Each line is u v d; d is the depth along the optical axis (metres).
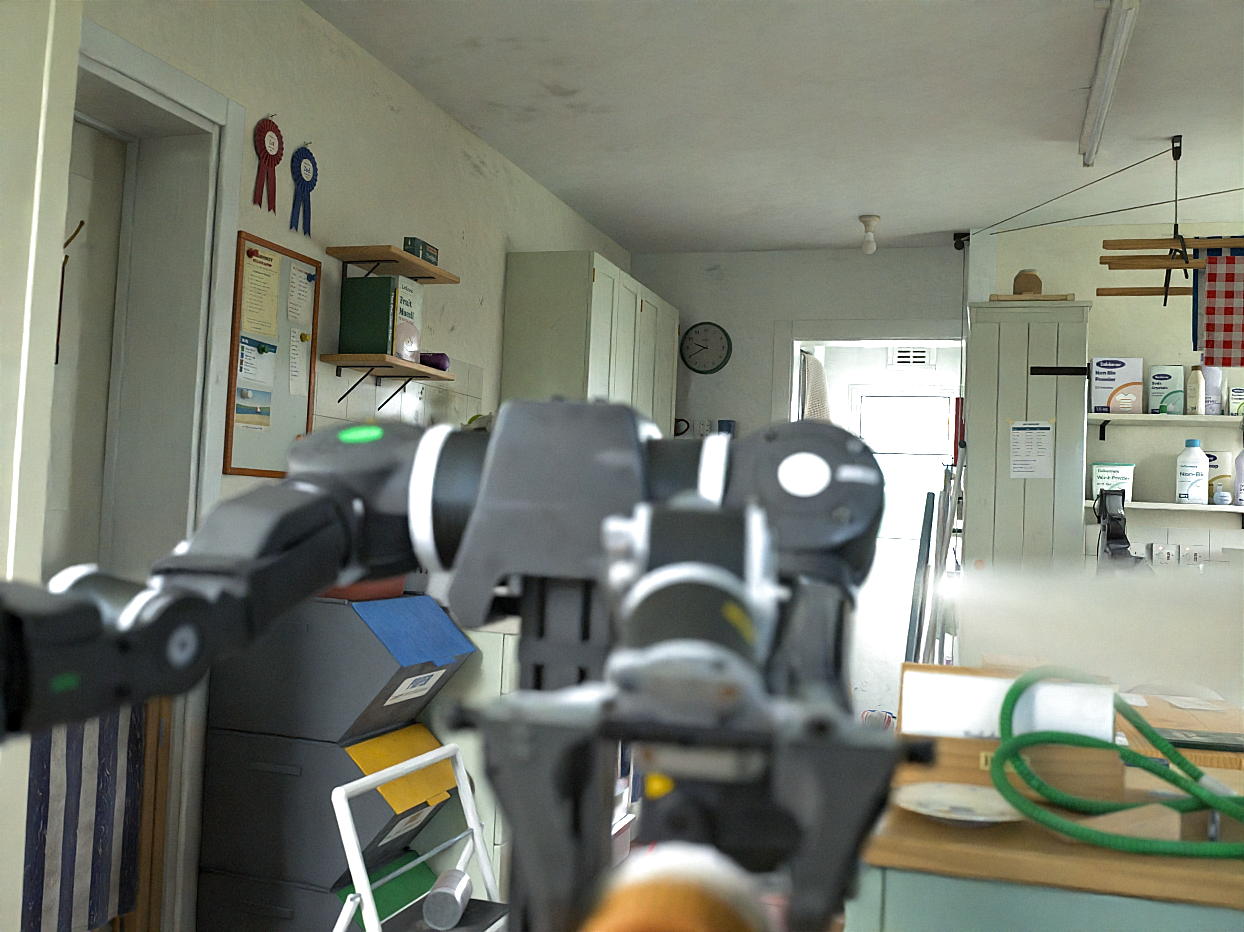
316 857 2.534
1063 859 1.023
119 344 2.682
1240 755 2.294
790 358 5.448
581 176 4.442
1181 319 4.666
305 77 3.005
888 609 6.522
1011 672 1.331
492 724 0.407
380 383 3.414
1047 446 4.223
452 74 3.445
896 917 1.070
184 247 2.658
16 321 1.581
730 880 0.360
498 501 0.754
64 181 1.647
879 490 0.731
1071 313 4.249
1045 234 4.847
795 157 4.091
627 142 4.010
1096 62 3.131
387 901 2.622
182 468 2.622
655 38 3.120
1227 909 0.989
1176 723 2.665
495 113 3.772
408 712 2.795
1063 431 4.212
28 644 0.541
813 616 0.688
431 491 0.768
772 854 0.620
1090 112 3.380
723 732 0.419
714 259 5.606
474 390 4.029
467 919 1.981
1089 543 4.714
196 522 2.630
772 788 0.557
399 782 2.584
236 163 2.711
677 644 0.427
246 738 2.604
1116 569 0.195
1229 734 2.445
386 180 3.420
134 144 2.706
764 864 0.621
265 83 2.843
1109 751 1.209
